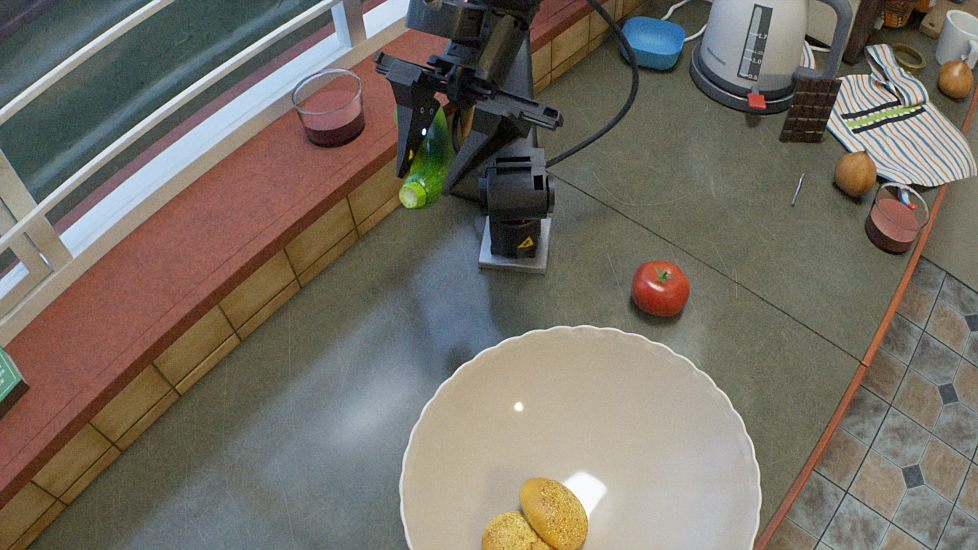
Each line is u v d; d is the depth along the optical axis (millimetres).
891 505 1480
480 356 659
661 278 760
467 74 547
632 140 958
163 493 683
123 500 677
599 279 822
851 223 856
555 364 681
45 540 644
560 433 680
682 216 873
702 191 897
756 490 566
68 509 668
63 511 666
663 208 882
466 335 786
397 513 668
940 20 1134
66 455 641
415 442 614
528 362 677
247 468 700
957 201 1690
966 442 1550
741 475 586
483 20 487
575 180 917
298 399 747
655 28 1076
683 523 606
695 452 632
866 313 773
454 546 589
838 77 1042
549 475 665
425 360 769
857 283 800
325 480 691
